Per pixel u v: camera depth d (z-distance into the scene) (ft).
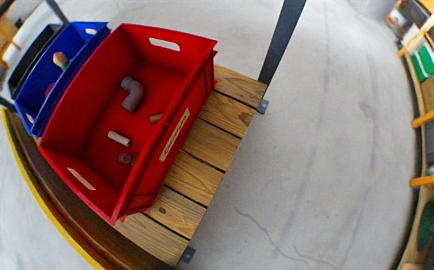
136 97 1.371
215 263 1.655
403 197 1.762
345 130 2.083
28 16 5.023
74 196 1.554
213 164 1.372
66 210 1.098
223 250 1.700
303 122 2.105
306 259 1.636
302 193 1.867
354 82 2.330
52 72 1.397
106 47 1.115
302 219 1.782
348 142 2.036
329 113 2.149
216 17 2.659
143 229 1.222
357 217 1.747
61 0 4.095
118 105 1.484
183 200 1.295
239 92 1.544
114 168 1.324
